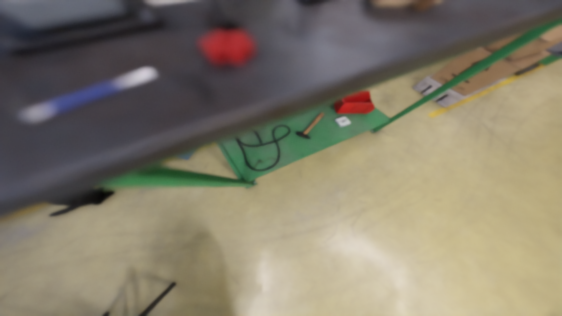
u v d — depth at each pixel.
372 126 0.923
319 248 0.797
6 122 0.112
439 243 0.806
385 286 0.726
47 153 0.101
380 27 0.174
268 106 0.122
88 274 0.748
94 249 0.796
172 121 0.113
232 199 0.911
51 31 0.157
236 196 0.919
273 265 0.764
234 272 0.751
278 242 0.809
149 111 0.117
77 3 0.148
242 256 0.781
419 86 1.297
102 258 0.778
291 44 0.158
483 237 0.818
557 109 1.230
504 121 1.175
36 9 0.142
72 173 0.097
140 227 0.843
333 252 0.789
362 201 0.905
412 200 0.907
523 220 0.856
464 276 0.743
